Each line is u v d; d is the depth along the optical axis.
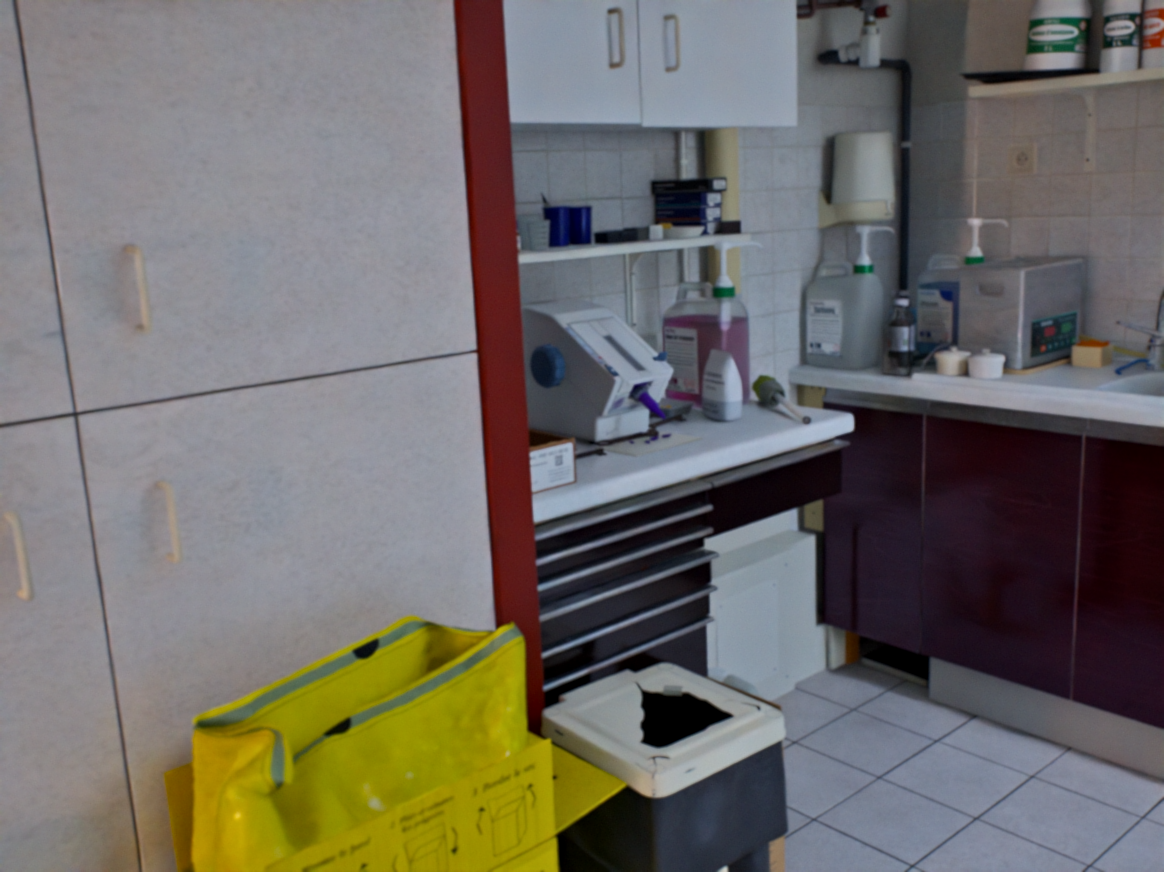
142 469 1.400
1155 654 2.443
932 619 2.863
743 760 1.739
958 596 2.793
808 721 2.882
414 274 1.625
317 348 1.538
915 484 2.832
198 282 1.416
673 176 2.671
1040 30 2.761
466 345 1.702
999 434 2.632
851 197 2.955
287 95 1.462
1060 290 2.801
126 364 1.370
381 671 1.558
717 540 2.940
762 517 2.294
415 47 1.578
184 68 1.371
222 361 1.450
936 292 3.087
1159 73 2.565
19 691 1.337
